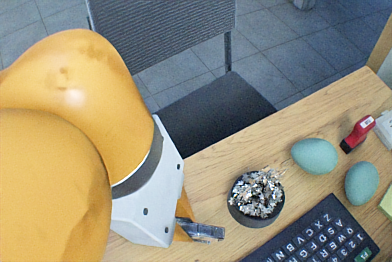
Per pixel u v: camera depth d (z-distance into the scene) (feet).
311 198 1.632
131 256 1.430
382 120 1.876
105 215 0.363
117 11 2.084
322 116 1.933
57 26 5.998
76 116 0.500
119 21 2.147
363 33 6.459
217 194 1.626
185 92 5.140
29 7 6.429
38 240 0.244
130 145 0.630
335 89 2.068
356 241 1.438
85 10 6.300
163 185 0.953
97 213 0.340
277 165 1.731
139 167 0.690
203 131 2.938
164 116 3.006
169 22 2.431
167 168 0.985
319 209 1.555
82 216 0.310
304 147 1.612
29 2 6.552
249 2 6.668
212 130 2.948
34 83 0.486
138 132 0.645
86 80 0.501
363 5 7.203
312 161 1.580
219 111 3.068
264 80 5.379
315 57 5.812
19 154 0.279
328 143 1.600
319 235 1.459
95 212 0.336
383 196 1.633
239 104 3.127
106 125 0.545
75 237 0.289
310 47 5.963
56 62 0.496
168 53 2.630
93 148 0.390
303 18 6.502
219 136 2.917
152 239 0.907
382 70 2.546
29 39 5.781
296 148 1.643
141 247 1.457
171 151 1.017
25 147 0.290
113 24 2.131
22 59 0.529
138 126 0.641
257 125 1.867
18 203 0.246
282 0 6.837
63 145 0.330
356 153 1.798
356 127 1.639
